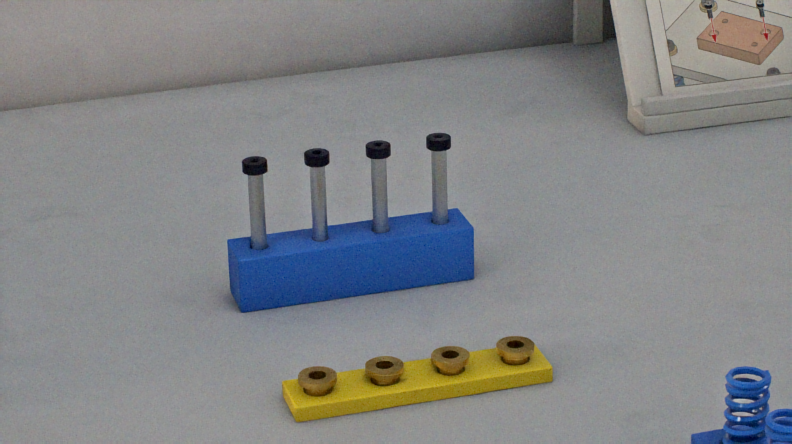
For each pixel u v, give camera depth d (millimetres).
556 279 1091
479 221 1162
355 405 962
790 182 1202
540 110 1319
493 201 1188
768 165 1226
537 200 1187
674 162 1234
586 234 1142
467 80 1374
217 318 1059
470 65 1401
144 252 1136
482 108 1325
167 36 1372
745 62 1306
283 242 1071
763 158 1237
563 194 1194
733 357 1004
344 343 1030
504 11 1431
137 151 1273
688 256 1112
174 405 975
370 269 1074
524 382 983
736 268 1097
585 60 1405
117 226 1169
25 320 1062
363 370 986
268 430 951
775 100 1292
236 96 1358
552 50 1425
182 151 1271
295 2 1387
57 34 1350
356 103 1340
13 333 1049
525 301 1068
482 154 1254
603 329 1036
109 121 1322
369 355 1017
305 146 1273
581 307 1059
